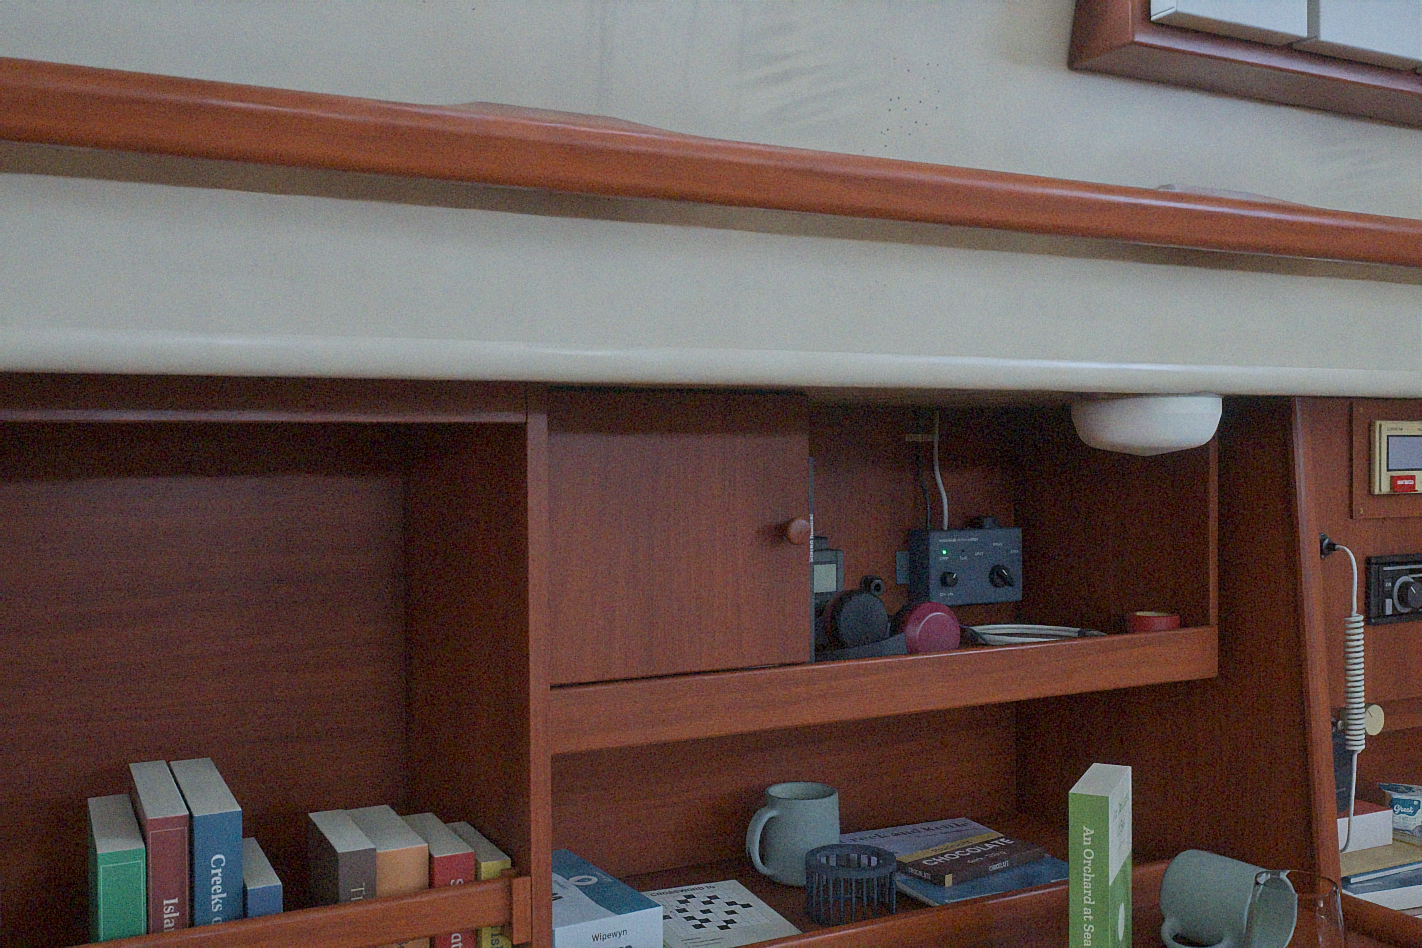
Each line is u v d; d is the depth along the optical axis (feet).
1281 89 3.117
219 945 2.715
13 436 3.504
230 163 2.070
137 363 2.198
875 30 2.698
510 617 3.108
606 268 2.540
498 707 3.198
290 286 2.282
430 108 2.165
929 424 5.242
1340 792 4.575
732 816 4.963
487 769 3.282
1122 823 3.795
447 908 2.934
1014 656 4.100
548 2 2.383
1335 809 4.300
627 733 3.499
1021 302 3.014
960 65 2.808
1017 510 5.422
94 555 3.597
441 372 2.441
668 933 4.092
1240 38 2.899
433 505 3.685
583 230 2.503
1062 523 5.187
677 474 3.559
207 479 3.728
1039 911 4.212
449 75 2.330
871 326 2.843
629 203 2.533
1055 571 5.226
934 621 4.202
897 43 2.727
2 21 2.012
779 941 3.783
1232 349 3.353
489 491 3.237
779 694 3.712
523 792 3.043
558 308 2.512
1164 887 4.064
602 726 3.466
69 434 3.566
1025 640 4.612
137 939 2.652
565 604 3.415
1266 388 3.441
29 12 2.025
